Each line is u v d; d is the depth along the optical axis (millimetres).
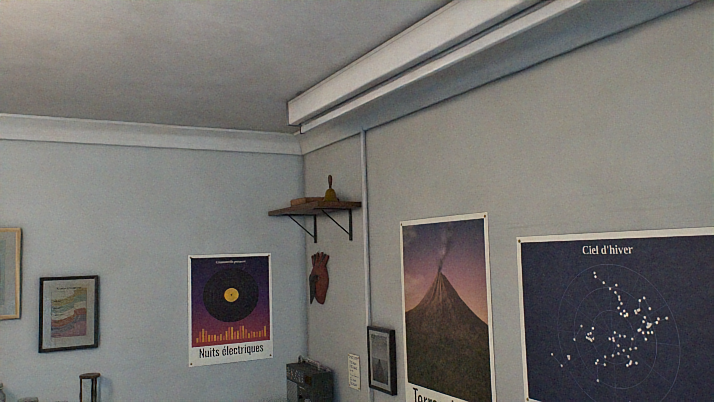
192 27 1591
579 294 1545
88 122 2590
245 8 1478
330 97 2042
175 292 2770
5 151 2505
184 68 1933
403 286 2269
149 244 2736
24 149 2538
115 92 2188
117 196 2691
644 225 1388
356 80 1881
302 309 3049
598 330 1492
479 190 1898
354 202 2548
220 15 1517
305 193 3092
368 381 2446
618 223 1449
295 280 3046
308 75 2049
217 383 2822
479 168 1900
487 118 1870
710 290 1249
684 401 1295
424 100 2143
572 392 1560
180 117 2607
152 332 2709
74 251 2592
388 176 2380
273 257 3003
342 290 2713
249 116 2627
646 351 1375
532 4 1268
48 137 2571
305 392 2688
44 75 1963
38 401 2481
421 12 1535
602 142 1493
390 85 1773
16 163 2520
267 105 2443
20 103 2301
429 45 1539
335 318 2770
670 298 1326
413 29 1605
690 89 1296
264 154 3029
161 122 2693
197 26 1585
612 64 1471
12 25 1542
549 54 1632
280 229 3033
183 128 2771
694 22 1291
